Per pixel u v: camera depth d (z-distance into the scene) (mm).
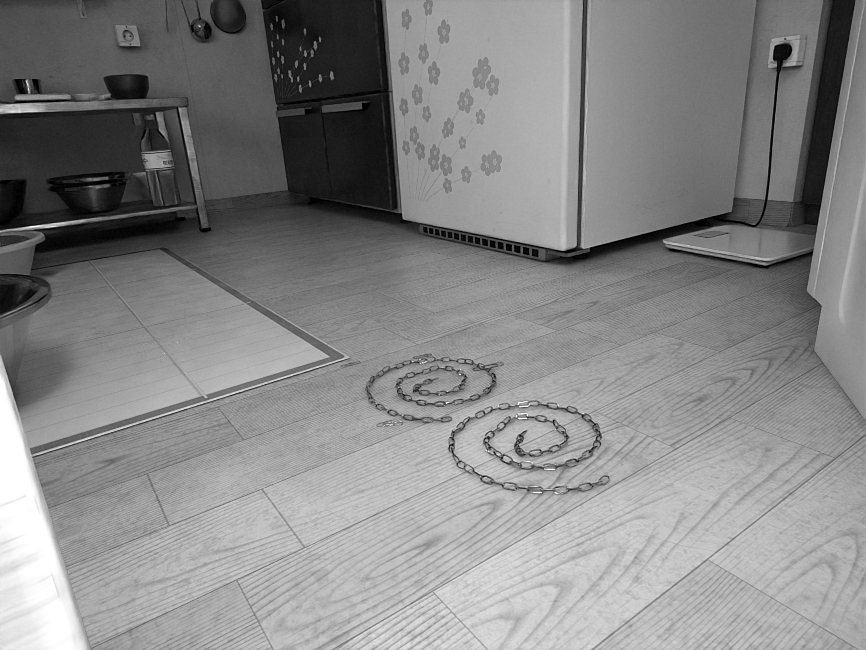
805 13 1472
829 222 807
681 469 593
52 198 2212
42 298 797
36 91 2010
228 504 584
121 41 2181
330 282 1362
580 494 565
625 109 1330
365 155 2007
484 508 554
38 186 2178
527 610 439
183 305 1247
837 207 780
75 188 1936
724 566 468
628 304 1086
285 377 862
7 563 101
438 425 707
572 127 1251
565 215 1308
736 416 685
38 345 1061
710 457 610
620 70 1289
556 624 425
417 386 812
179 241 1985
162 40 2288
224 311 1188
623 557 484
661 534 507
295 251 1715
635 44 1296
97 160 2264
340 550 512
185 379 876
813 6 1454
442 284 1289
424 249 1634
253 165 2606
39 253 1933
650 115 1384
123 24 2203
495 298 1170
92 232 2286
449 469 618
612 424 685
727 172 1631
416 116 1672
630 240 1584
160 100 1941
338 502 577
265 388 836
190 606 462
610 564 477
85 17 2129
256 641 427
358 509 564
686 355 855
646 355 864
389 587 468
